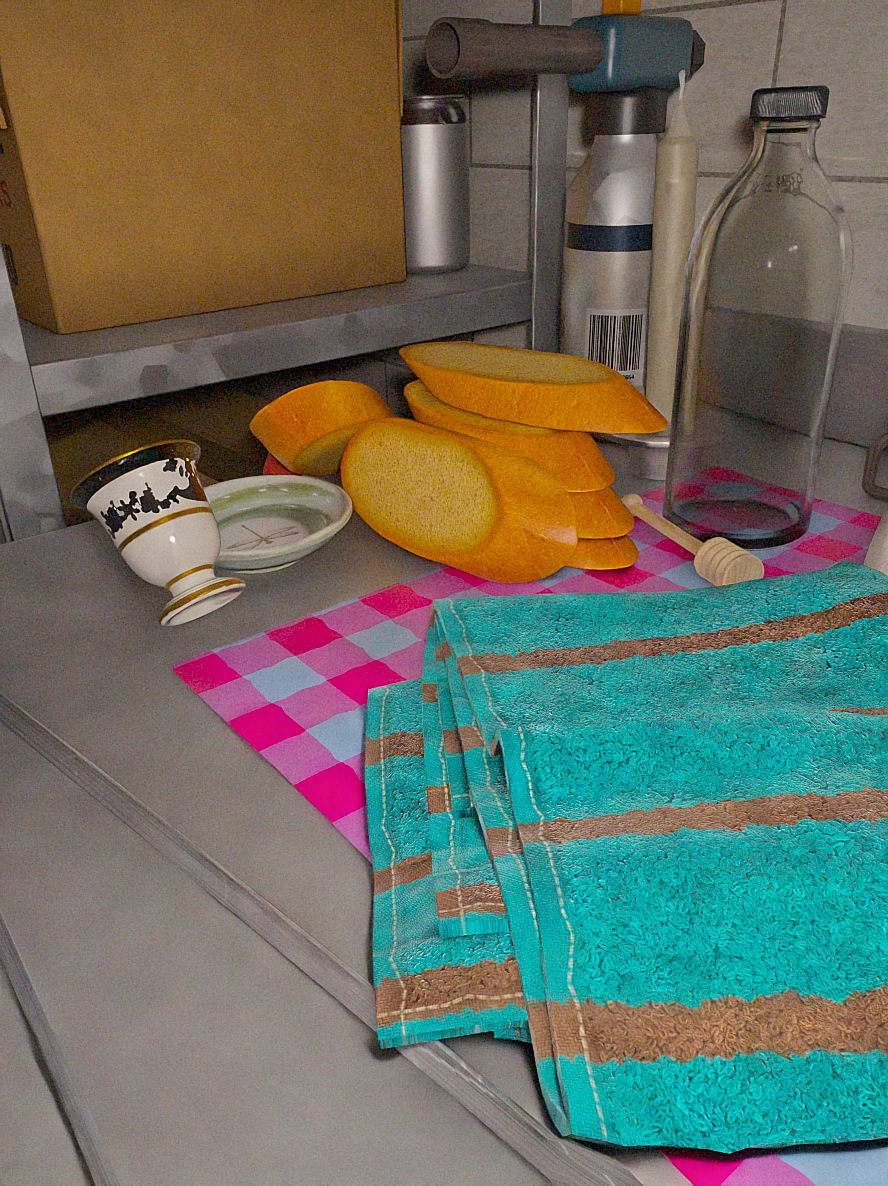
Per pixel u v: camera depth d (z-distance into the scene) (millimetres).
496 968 218
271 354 607
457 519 436
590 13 707
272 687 370
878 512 510
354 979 231
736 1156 203
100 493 392
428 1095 219
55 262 568
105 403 552
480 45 451
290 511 505
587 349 601
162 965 254
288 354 614
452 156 720
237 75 600
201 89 589
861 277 607
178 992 246
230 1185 202
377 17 646
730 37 628
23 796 318
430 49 459
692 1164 202
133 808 296
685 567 454
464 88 829
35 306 600
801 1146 205
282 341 608
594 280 581
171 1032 235
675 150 491
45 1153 210
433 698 327
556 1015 201
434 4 828
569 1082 190
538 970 212
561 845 234
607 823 243
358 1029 234
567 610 355
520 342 869
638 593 369
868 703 300
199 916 268
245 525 495
